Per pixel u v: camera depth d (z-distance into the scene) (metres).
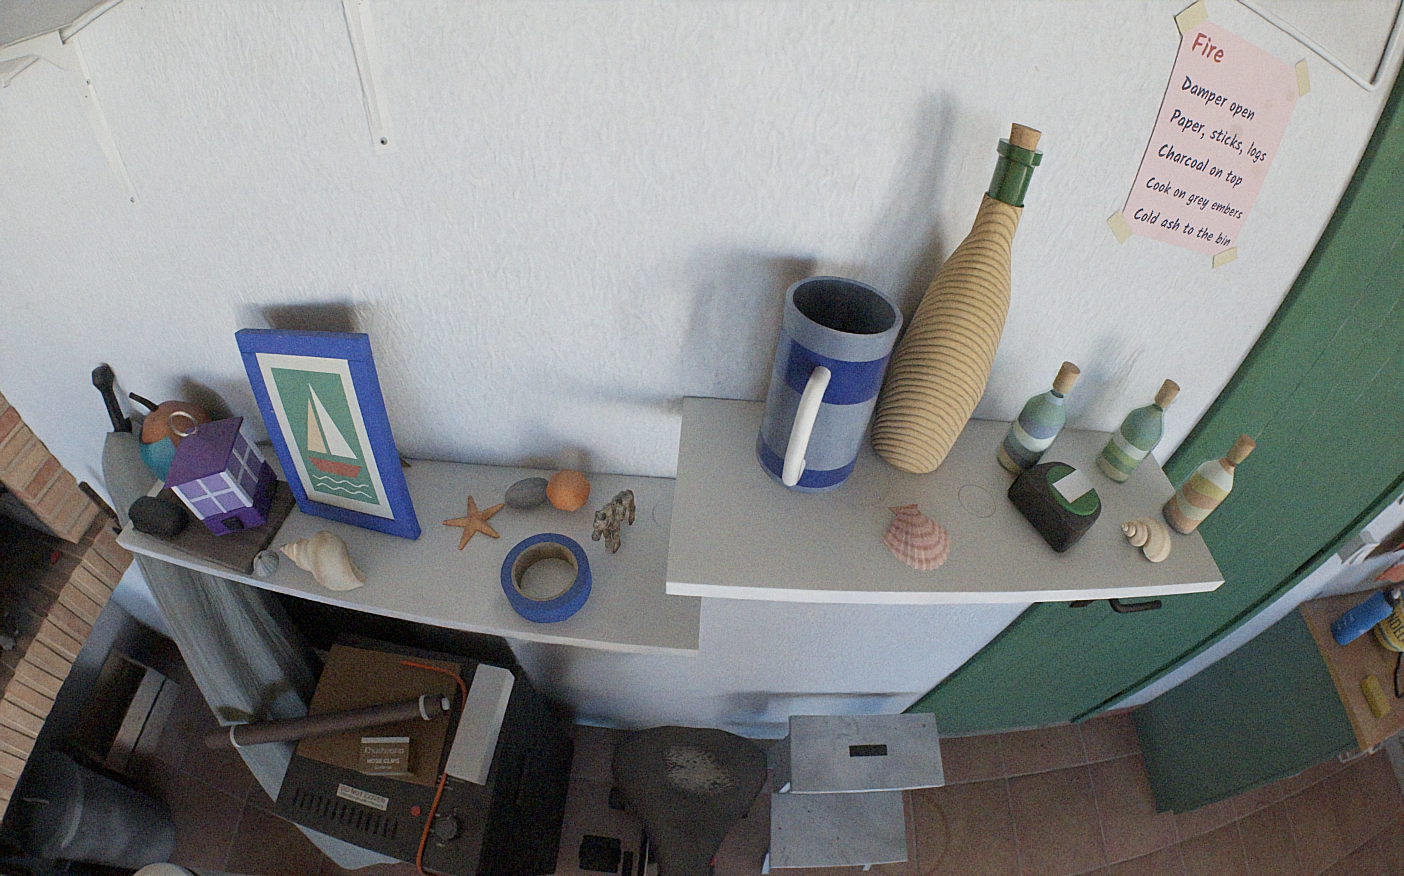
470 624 0.449
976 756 1.373
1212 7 0.180
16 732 0.513
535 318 0.439
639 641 0.445
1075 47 0.233
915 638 0.864
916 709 1.161
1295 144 0.219
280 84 0.283
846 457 0.384
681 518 0.392
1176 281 0.336
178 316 0.446
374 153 0.330
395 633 0.983
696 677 1.057
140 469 0.550
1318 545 0.618
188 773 1.176
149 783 1.108
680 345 0.450
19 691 0.545
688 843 0.600
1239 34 0.184
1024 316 0.391
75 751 1.008
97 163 0.302
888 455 0.424
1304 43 0.161
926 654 0.921
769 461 0.410
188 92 0.274
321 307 0.437
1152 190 0.287
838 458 0.381
